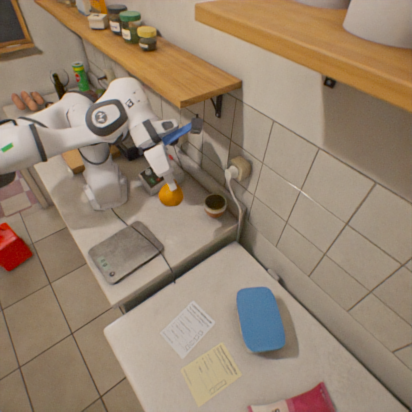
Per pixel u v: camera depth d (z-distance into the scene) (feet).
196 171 3.896
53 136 2.451
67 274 6.071
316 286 3.005
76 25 3.404
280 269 3.431
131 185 3.910
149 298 2.986
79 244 3.212
